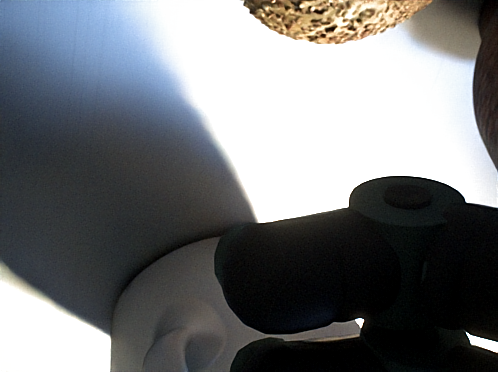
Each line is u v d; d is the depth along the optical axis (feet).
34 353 1.302
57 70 1.003
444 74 1.246
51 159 1.082
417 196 0.354
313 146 1.240
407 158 1.334
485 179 1.443
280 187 1.269
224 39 1.063
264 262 0.330
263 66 1.112
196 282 1.196
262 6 0.945
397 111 1.258
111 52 1.014
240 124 1.161
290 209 1.309
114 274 1.257
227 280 0.339
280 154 1.226
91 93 1.041
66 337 1.306
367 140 1.274
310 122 1.207
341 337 0.365
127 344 1.199
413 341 0.358
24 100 1.012
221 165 1.197
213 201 1.236
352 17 0.952
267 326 0.337
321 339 0.363
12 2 0.928
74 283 1.238
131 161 1.132
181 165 1.169
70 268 1.216
